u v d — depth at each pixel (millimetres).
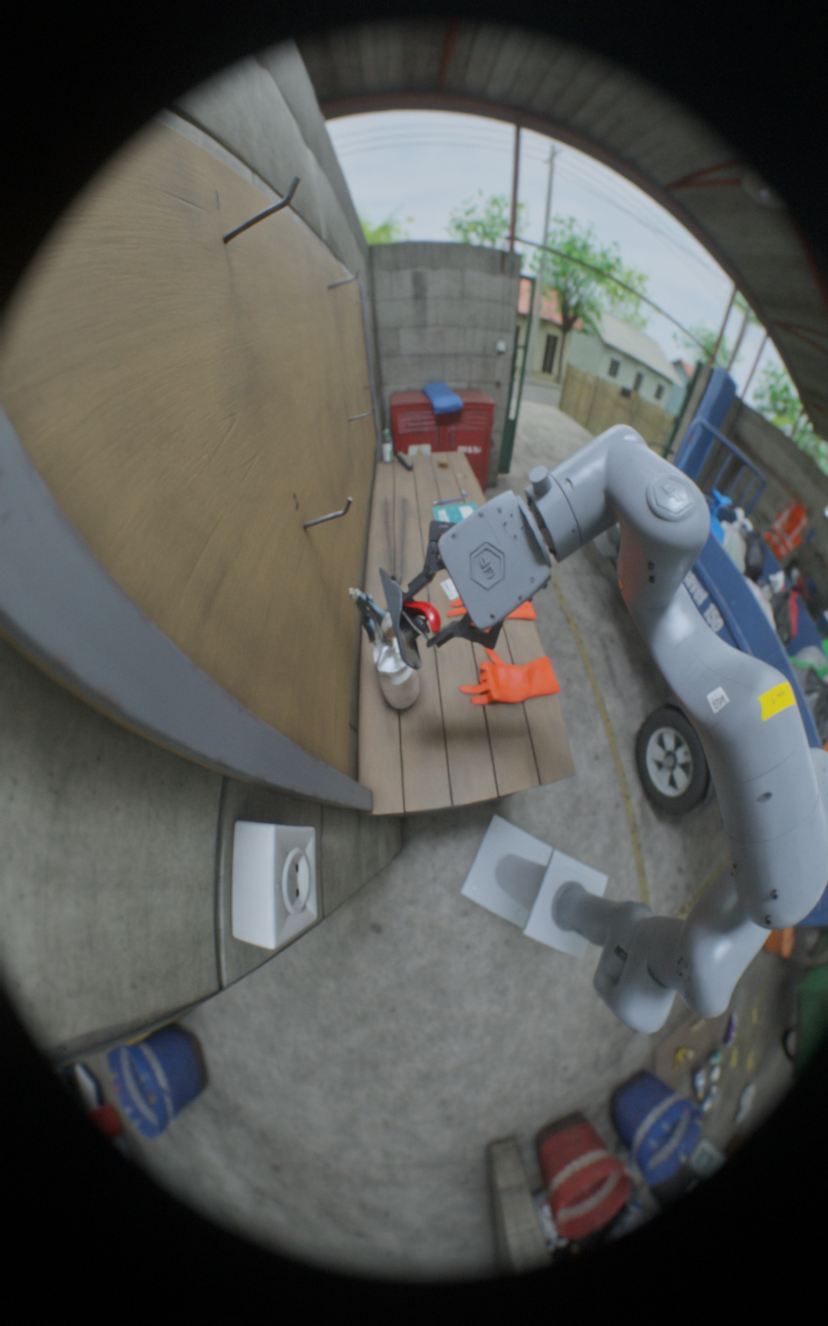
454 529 244
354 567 614
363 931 896
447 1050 589
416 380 1749
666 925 167
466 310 1314
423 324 1391
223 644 150
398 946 866
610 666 1532
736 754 82
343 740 422
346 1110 366
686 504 103
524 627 714
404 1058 566
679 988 83
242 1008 579
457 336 1479
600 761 1240
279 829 159
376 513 1006
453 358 1622
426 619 301
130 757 72
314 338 284
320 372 332
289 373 225
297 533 288
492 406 1632
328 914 270
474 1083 478
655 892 823
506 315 1328
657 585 156
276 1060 462
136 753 76
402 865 1058
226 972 87
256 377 160
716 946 65
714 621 642
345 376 508
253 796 184
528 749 552
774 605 484
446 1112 389
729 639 569
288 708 245
